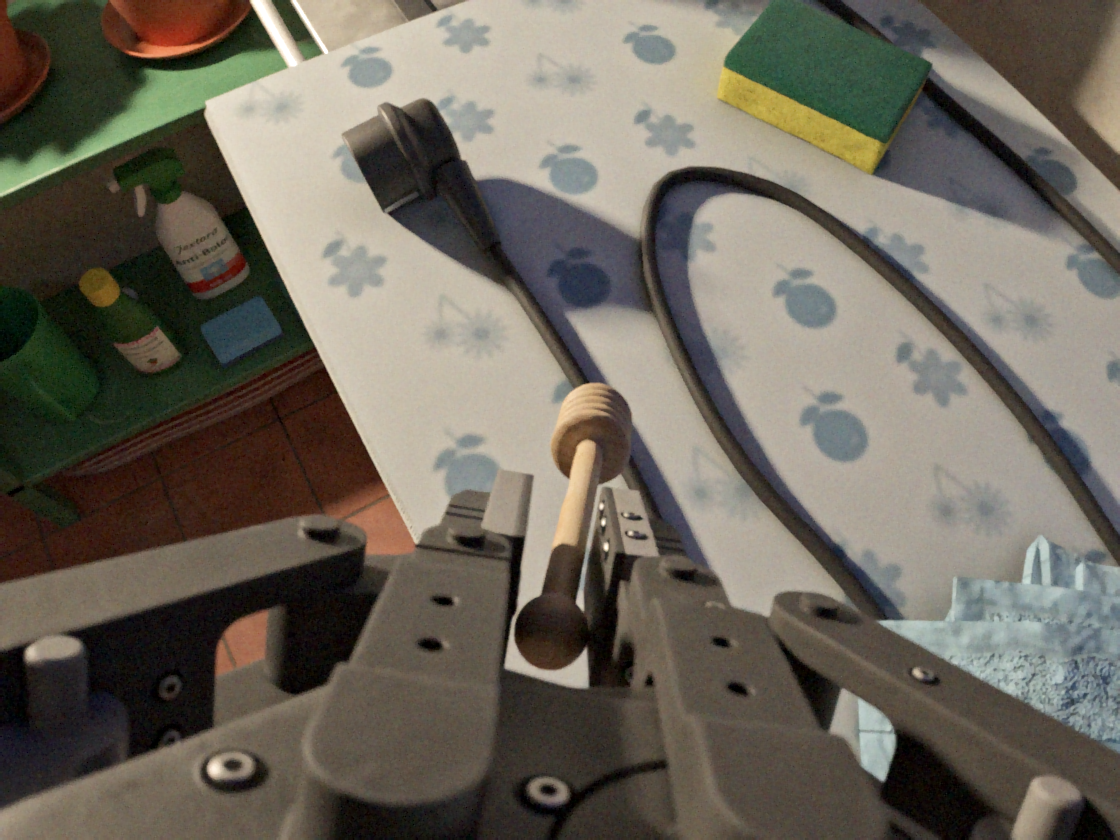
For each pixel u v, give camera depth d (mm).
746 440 293
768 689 71
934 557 275
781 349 309
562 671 257
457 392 298
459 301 315
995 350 311
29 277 1137
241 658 1098
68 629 68
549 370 303
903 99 336
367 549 1169
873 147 335
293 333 1135
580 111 359
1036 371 308
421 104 310
